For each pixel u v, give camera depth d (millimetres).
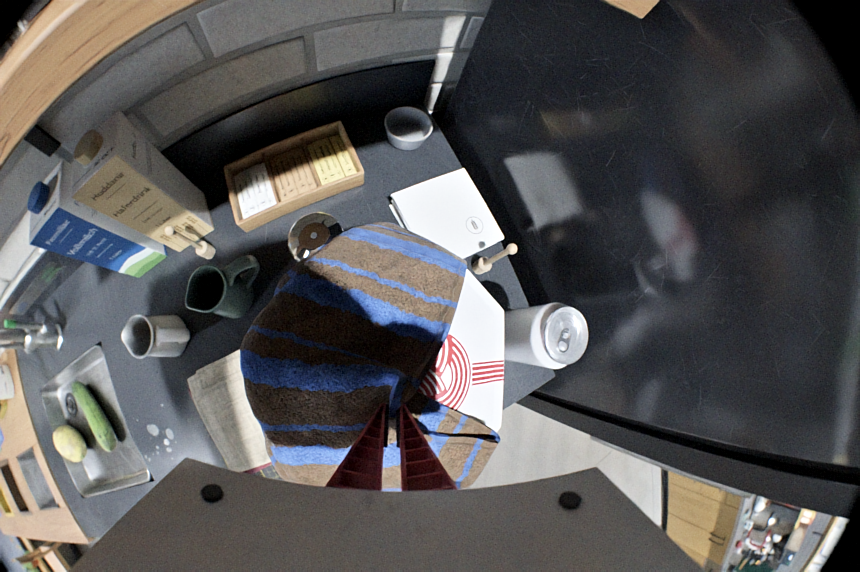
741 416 131
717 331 153
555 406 482
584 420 401
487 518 53
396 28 253
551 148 265
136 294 315
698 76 87
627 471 1490
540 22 173
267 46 208
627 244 228
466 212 381
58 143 110
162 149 252
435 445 180
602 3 110
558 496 58
